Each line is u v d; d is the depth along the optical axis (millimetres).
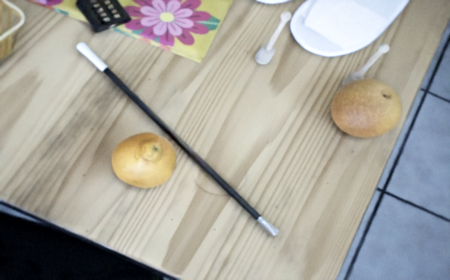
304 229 765
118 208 729
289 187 786
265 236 750
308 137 825
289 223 764
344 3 922
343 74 883
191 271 713
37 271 962
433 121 1816
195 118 803
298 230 762
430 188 1712
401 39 934
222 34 871
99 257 992
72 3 839
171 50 841
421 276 1589
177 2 875
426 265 1606
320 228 770
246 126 813
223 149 791
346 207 790
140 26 845
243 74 848
